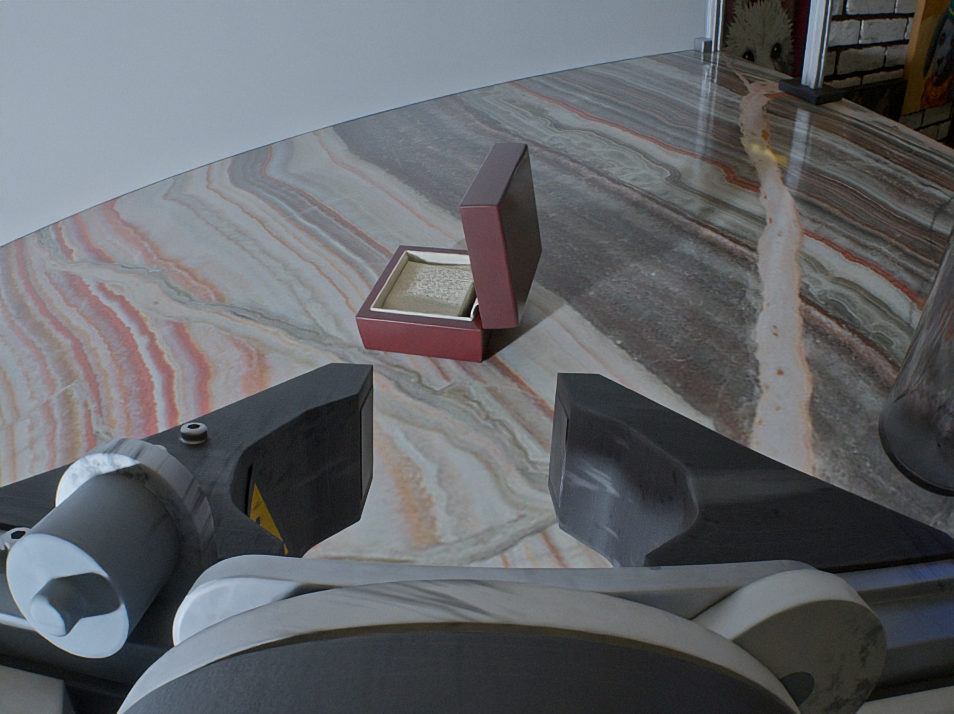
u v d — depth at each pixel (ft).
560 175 1.746
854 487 0.921
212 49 1.783
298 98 2.023
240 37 1.808
